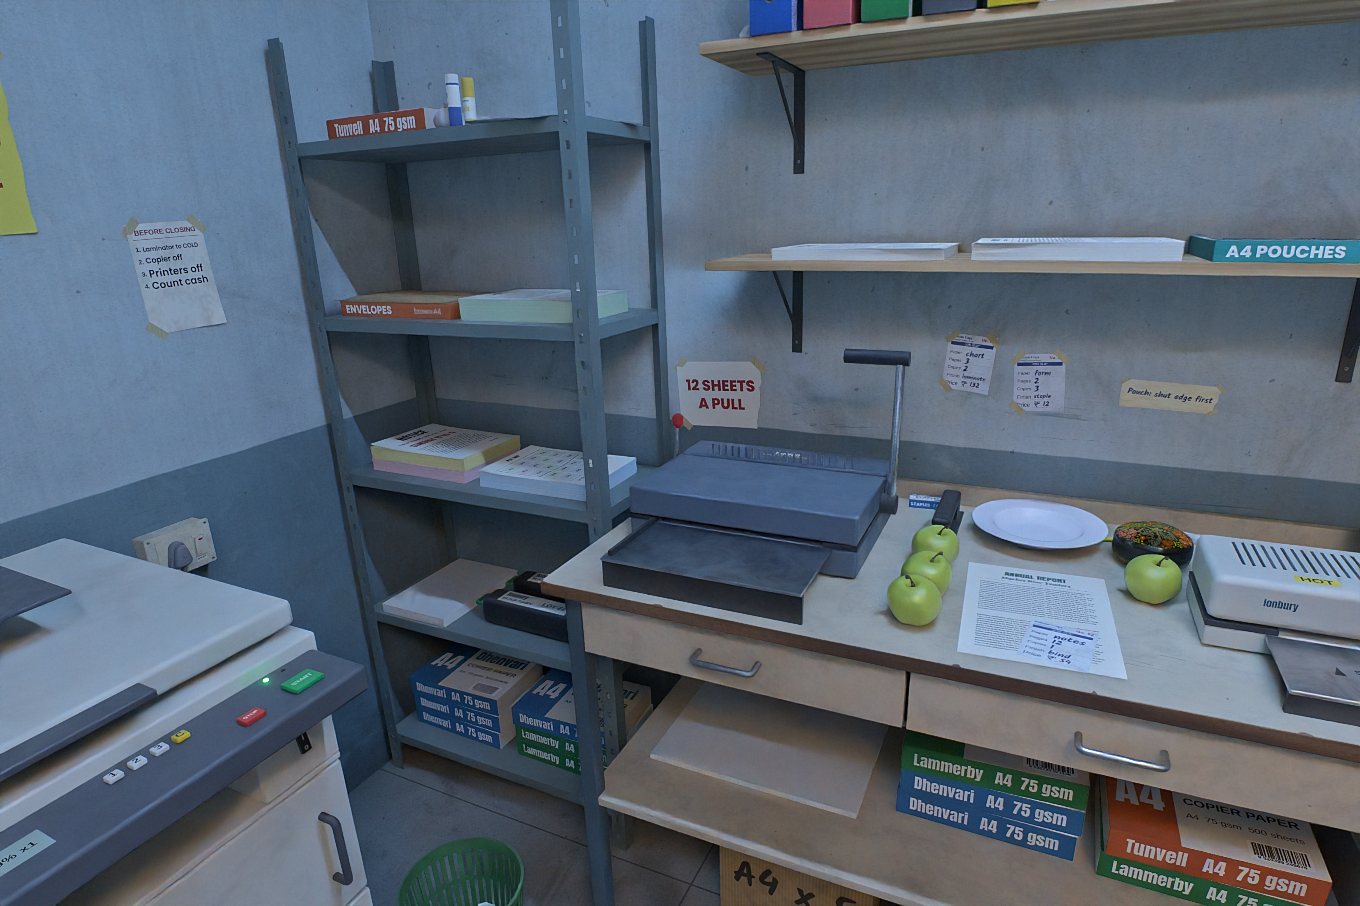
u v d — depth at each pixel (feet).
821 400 5.346
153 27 4.588
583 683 4.415
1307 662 3.023
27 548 4.284
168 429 4.953
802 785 4.670
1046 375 4.679
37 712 2.524
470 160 6.001
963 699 3.422
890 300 4.949
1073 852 4.064
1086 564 4.185
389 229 6.450
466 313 5.306
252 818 3.137
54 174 4.210
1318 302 3.993
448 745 6.675
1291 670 2.976
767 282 5.265
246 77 5.165
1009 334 4.703
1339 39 3.649
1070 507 4.690
